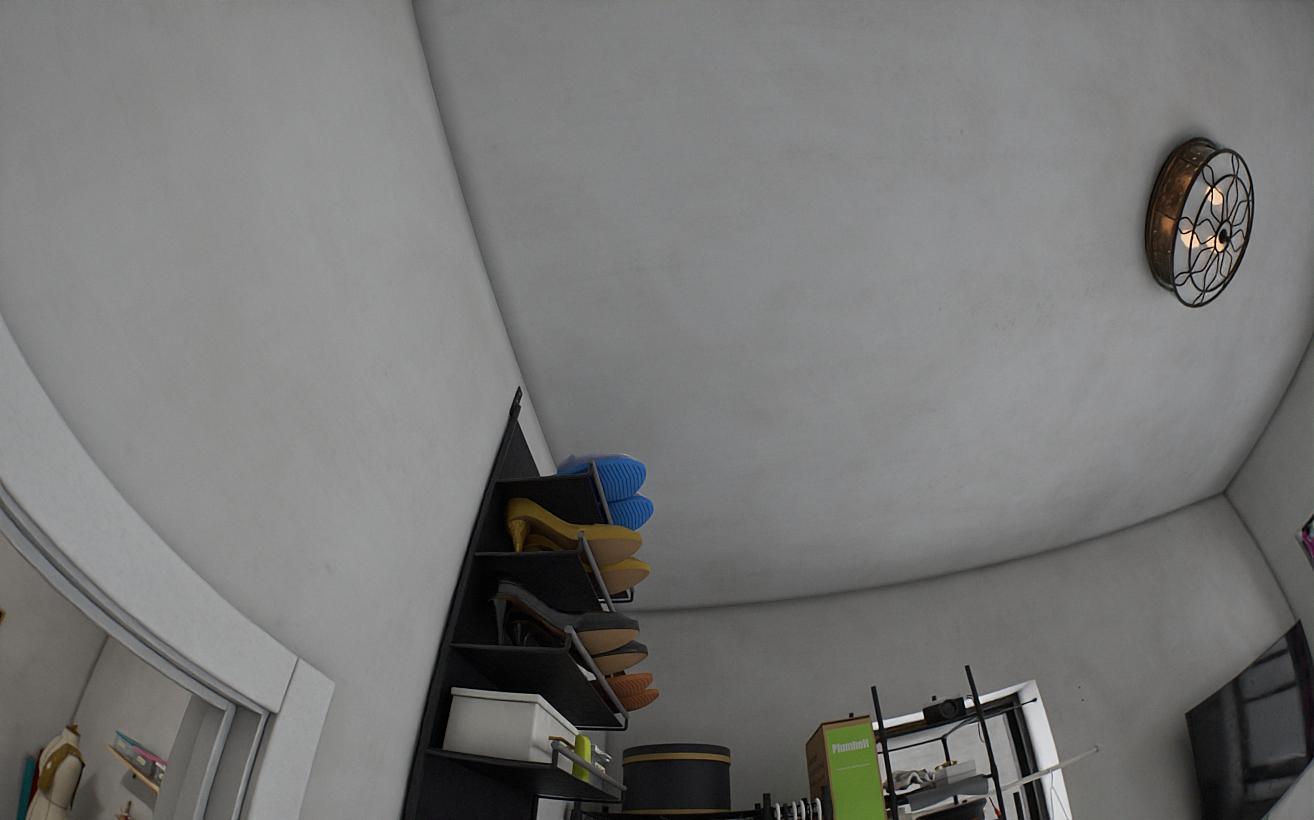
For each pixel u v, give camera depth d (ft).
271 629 1.082
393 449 1.890
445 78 2.175
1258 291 2.199
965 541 4.956
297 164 1.275
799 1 1.845
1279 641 2.063
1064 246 2.554
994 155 2.250
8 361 0.358
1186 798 1.887
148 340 0.767
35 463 0.424
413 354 2.104
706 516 4.617
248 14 0.854
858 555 5.078
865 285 2.978
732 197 2.660
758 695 4.865
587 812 3.091
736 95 2.251
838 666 4.924
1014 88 1.924
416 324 2.140
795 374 3.493
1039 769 3.477
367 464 1.701
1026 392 3.468
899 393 3.560
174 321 0.849
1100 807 2.515
